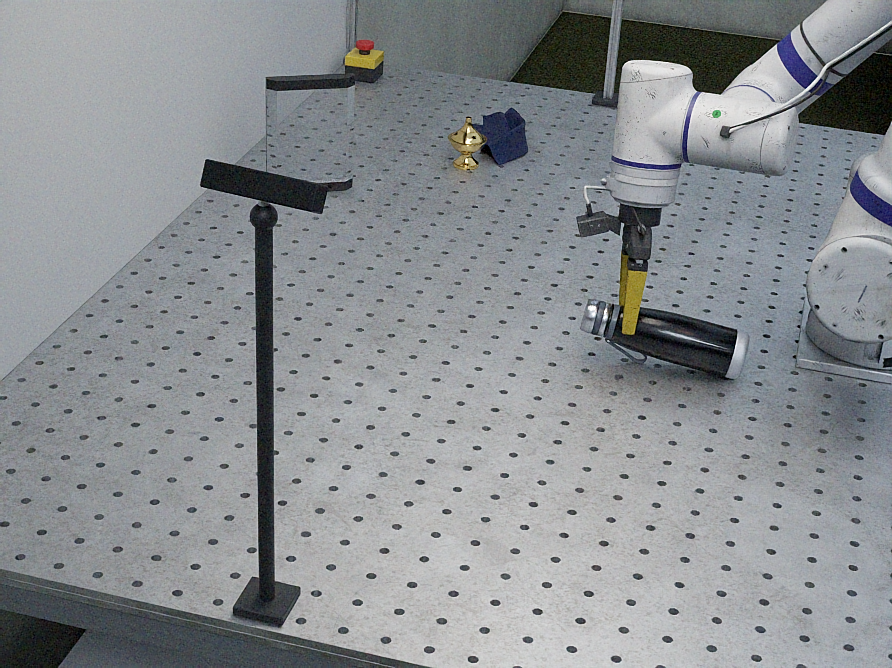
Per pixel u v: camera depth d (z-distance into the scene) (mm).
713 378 2188
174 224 2556
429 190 2743
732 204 2760
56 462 1908
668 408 2106
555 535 1827
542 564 1775
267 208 1440
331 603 1691
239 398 2069
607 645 1652
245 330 2241
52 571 1714
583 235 2130
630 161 2076
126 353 2162
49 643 2542
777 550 1823
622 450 2004
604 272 2479
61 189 2152
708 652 1650
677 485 1937
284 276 2405
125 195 2364
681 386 2162
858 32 2021
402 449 1978
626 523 1857
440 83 3265
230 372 2130
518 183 2794
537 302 2371
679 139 2042
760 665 1635
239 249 2484
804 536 1852
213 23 2588
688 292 2431
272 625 1652
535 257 2516
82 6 2116
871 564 1808
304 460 1943
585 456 1986
